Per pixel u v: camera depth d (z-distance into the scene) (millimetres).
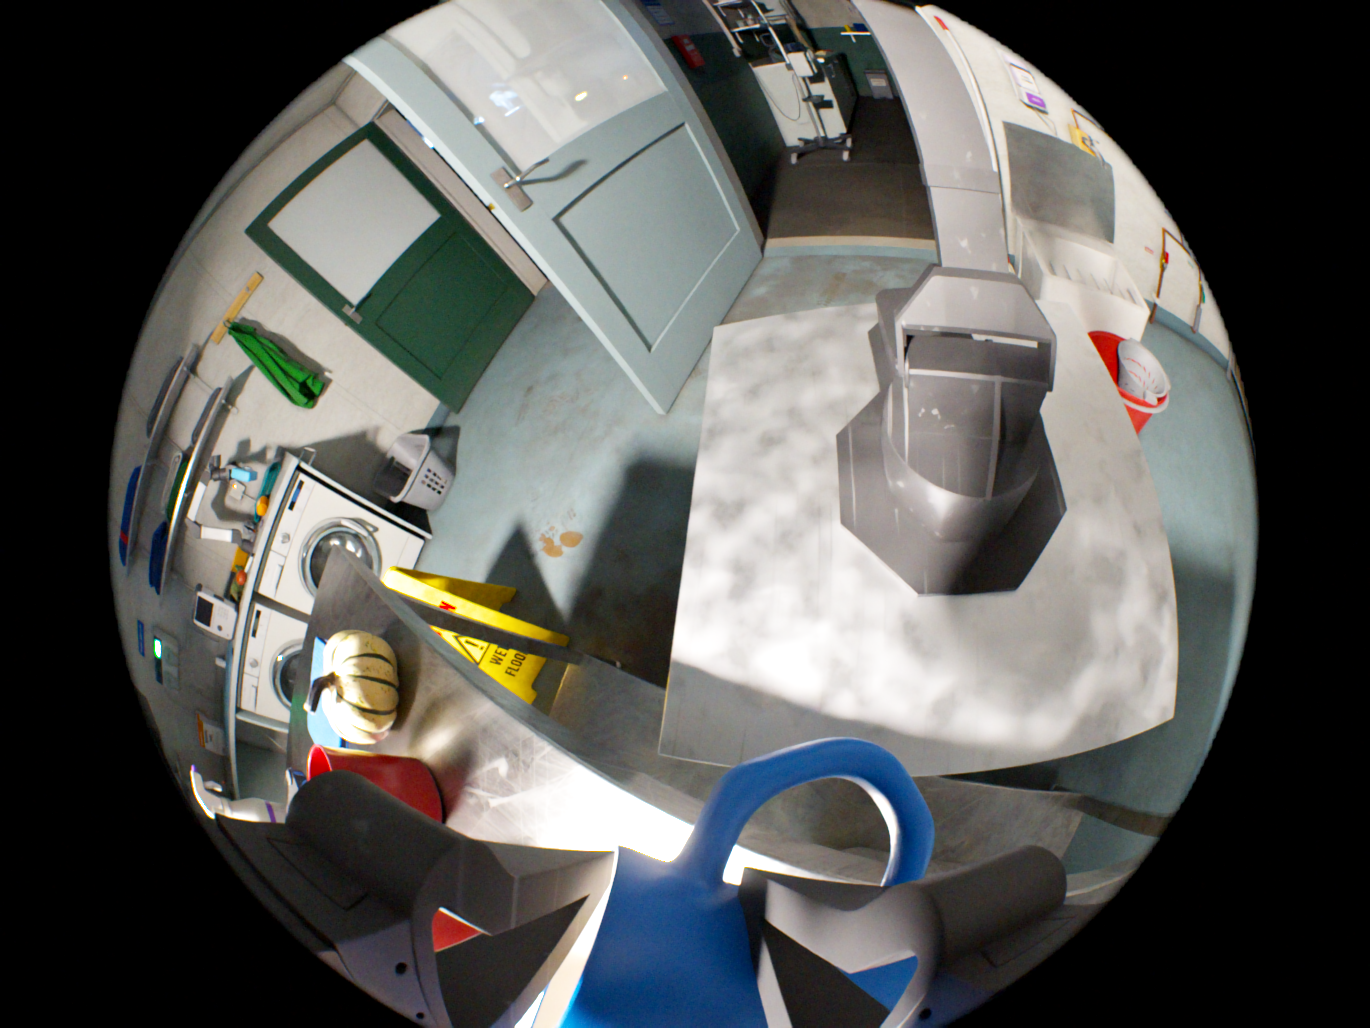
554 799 210
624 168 1009
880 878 135
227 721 856
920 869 74
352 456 1926
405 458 2192
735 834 80
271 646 1171
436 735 268
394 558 1794
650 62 809
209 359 903
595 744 938
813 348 413
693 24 1134
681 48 1158
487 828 216
